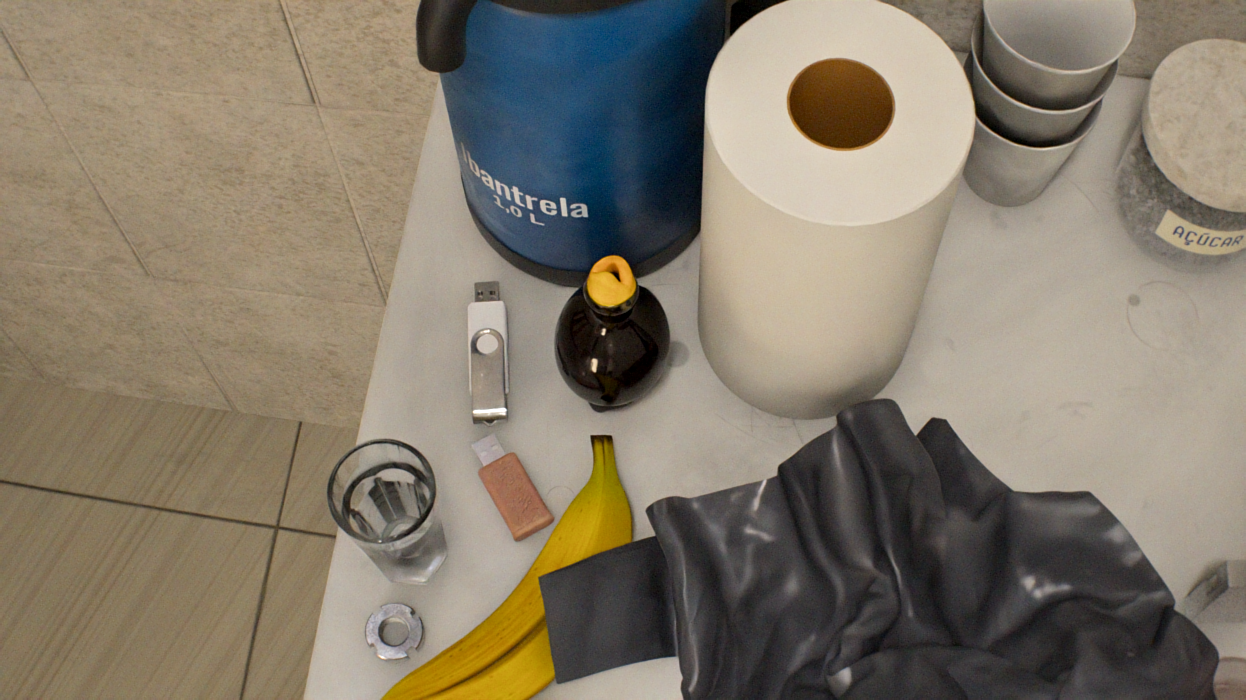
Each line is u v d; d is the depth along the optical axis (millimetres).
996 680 668
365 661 749
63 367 1568
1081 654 661
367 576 765
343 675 746
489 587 762
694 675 695
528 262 807
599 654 717
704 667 697
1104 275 818
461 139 745
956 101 628
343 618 757
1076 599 719
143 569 1546
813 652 740
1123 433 784
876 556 731
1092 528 717
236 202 1180
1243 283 814
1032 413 789
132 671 1505
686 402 796
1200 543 760
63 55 1019
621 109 672
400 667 747
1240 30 815
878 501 753
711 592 710
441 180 848
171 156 1128
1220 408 787
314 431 1599
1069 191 838
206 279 1316
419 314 818
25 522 1567
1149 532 763
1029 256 823
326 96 1024
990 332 807
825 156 620
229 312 1373
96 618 1526
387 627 755
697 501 733
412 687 714
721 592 719
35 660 1510
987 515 719
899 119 626
